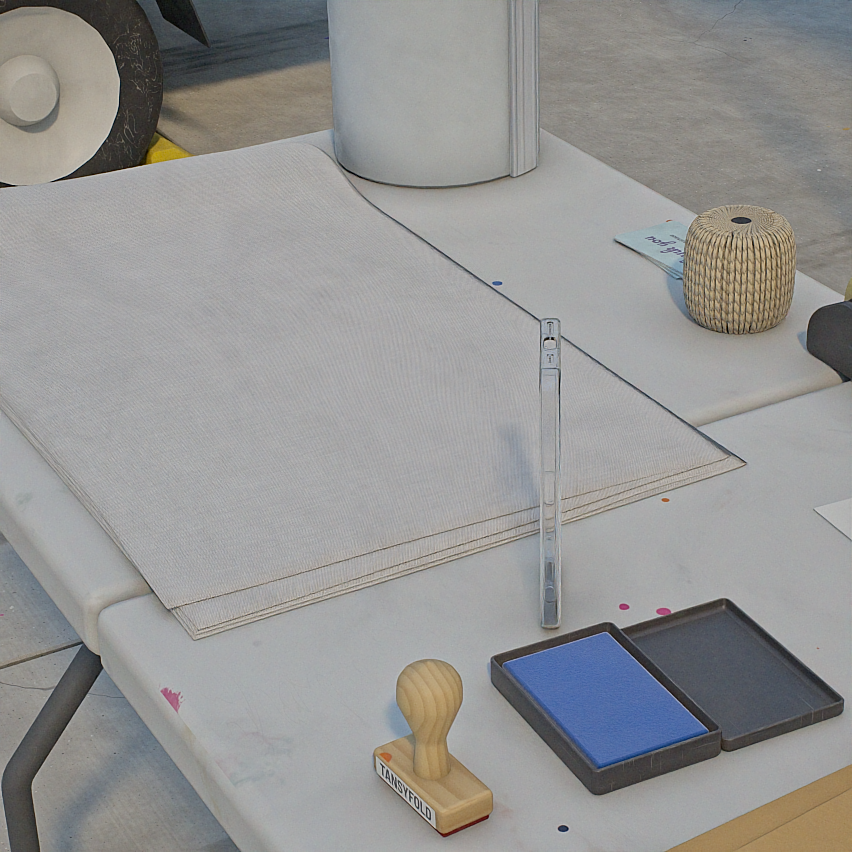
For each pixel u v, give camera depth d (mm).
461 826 1000
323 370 1418
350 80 1699
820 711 1063
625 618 1155
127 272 1569
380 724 1077
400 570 1199
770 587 1178
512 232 1628
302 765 1049
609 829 999
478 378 1399
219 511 1254
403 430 1340
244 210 1652
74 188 1642
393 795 1026
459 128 1685
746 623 1139
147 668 1131
